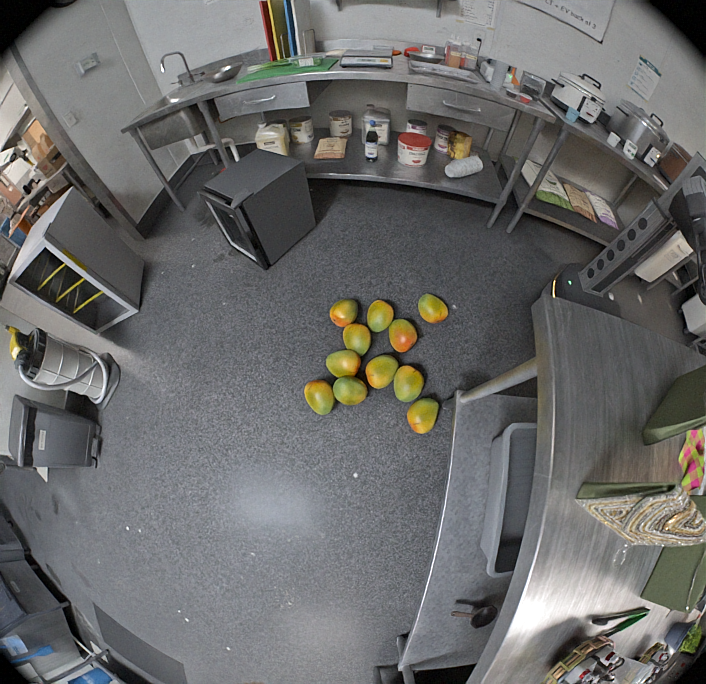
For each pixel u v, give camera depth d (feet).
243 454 3.644
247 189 3.177
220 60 2.928
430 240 4.766
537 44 1.700
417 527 3.251
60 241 2.215
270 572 3.039
